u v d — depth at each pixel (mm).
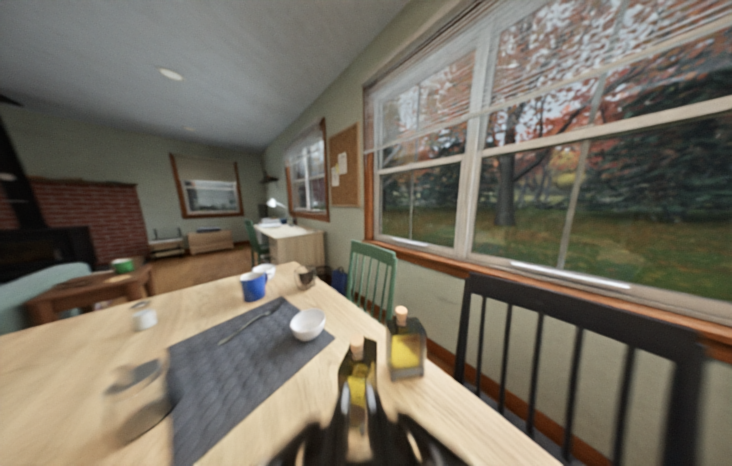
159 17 1231
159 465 266
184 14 1200
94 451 287
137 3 1164
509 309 543
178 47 1440
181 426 302
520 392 900
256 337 477
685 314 598
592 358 714
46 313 1091
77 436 306
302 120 2395
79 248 2562
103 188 3014
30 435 315
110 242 3116
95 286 1198
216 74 1705
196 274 2637
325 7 1124
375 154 1501
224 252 3744
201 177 3743
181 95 2055
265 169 4245
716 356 550
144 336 501
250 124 2748
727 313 567
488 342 975
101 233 3051
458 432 288
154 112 2466
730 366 549
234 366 397
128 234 3222
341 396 162
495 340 948
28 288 1154
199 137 3344
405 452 119
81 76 1851
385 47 1254
